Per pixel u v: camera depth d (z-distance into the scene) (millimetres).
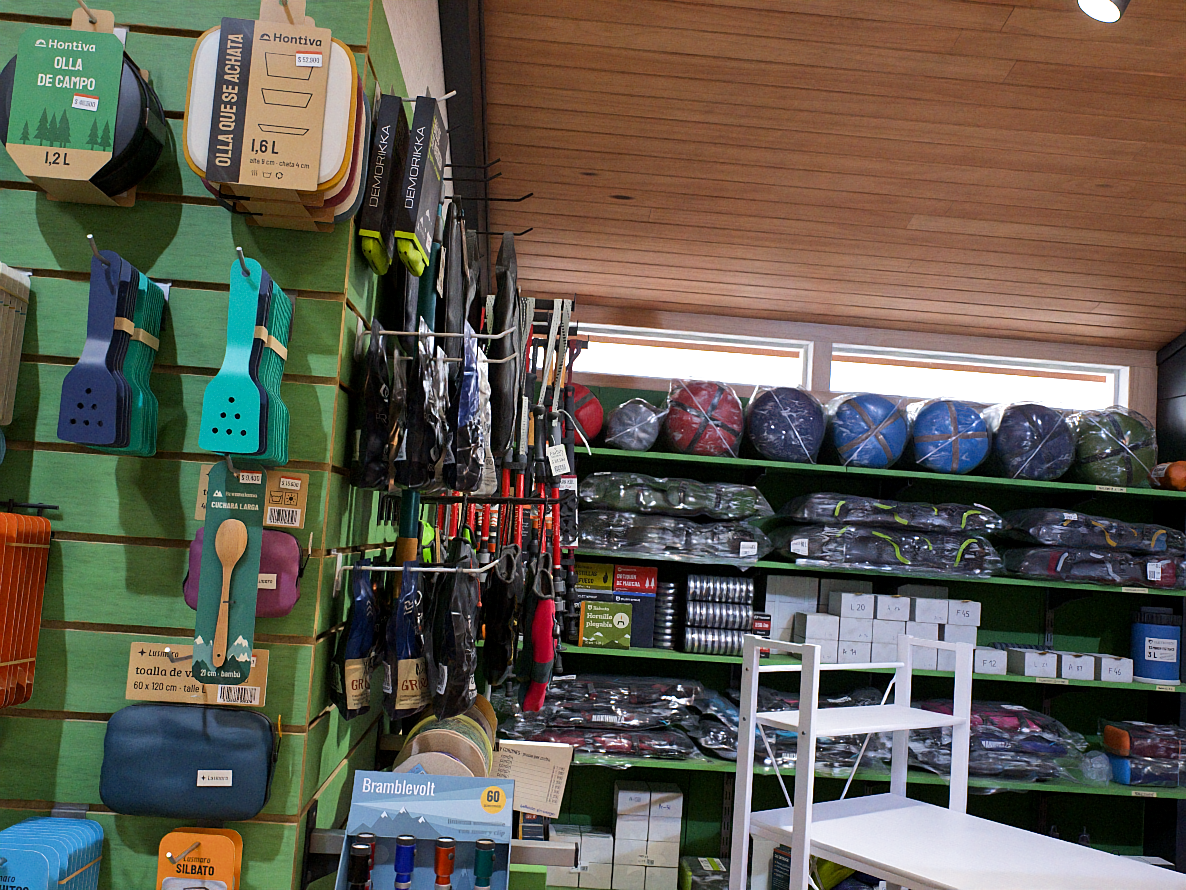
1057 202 3138
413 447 1360
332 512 1340
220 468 1187
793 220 3302
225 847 1206
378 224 1346
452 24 2251
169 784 1197
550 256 3585
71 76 1204
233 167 1145
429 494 1588
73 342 1287
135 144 1226
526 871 1378
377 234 1345
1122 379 4031
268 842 1257
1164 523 3878
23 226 1294
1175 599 3778
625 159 3053
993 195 3122
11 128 1195
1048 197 3117
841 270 3568
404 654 1354
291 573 1234
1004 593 3892
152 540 1287
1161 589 3579
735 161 3035
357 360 1427
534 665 1688
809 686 2592
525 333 2592
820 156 2992
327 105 1163
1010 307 3744
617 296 3822
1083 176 3017
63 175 1194
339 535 1401
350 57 1177
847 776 3478
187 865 1206
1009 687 3868
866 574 3870
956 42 2548
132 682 1228
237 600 1181
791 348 4003
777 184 3128
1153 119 2770
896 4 2445
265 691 1237
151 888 1246
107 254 1143
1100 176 3010
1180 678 3717
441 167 1477
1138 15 2437
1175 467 3625
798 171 3063
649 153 3021
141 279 1223
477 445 1408
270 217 1250
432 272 1524
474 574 1703
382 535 1811
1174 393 3876
